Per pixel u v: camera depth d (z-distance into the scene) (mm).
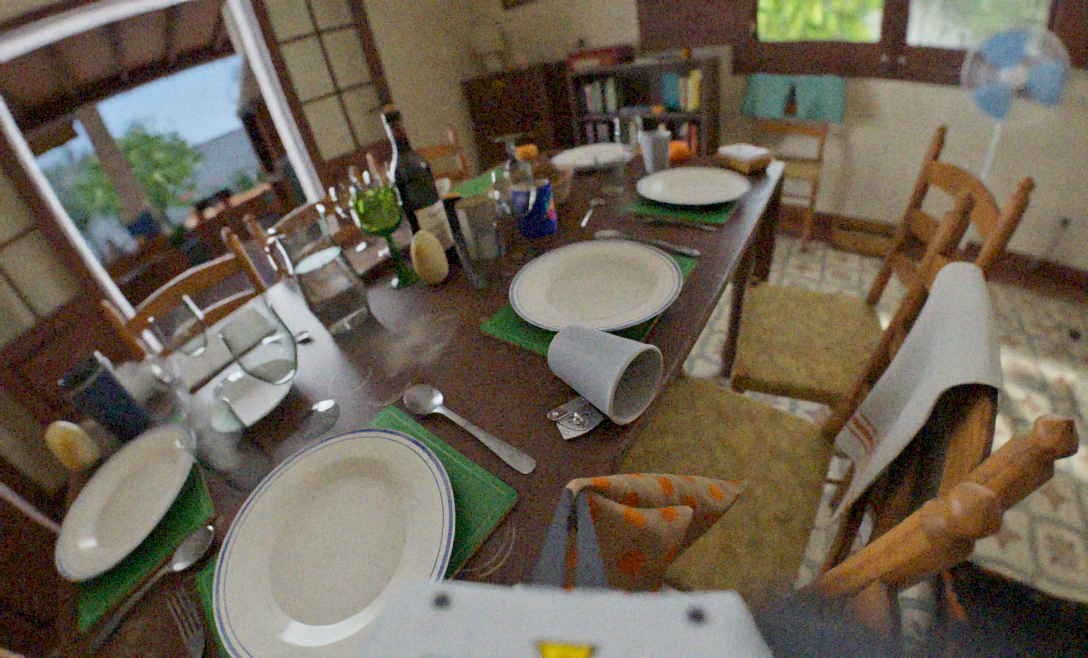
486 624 95
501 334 519
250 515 324
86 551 303
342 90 2056
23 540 712
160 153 5775
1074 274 1203
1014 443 138
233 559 286
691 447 684
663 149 927
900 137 1560
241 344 657
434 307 623
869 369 503
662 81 2096
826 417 1110
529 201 713
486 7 2590
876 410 388
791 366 775
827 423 615
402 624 93
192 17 2781
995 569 604
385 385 489
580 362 365
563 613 99
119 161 3230
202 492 378
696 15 1795
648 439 716
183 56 3402
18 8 775
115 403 457
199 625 254
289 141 2130
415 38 2416
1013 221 358
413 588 108
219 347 670
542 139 2621
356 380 509
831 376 726
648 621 94
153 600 275
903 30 1260
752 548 513
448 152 1568
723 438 683
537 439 379
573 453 358
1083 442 706
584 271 602
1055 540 574
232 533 307
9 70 1635
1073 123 939
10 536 679
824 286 1636
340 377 521
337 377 522
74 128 2762
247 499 336
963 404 229
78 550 301
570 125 2683
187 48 3342
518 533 304
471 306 603
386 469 358
